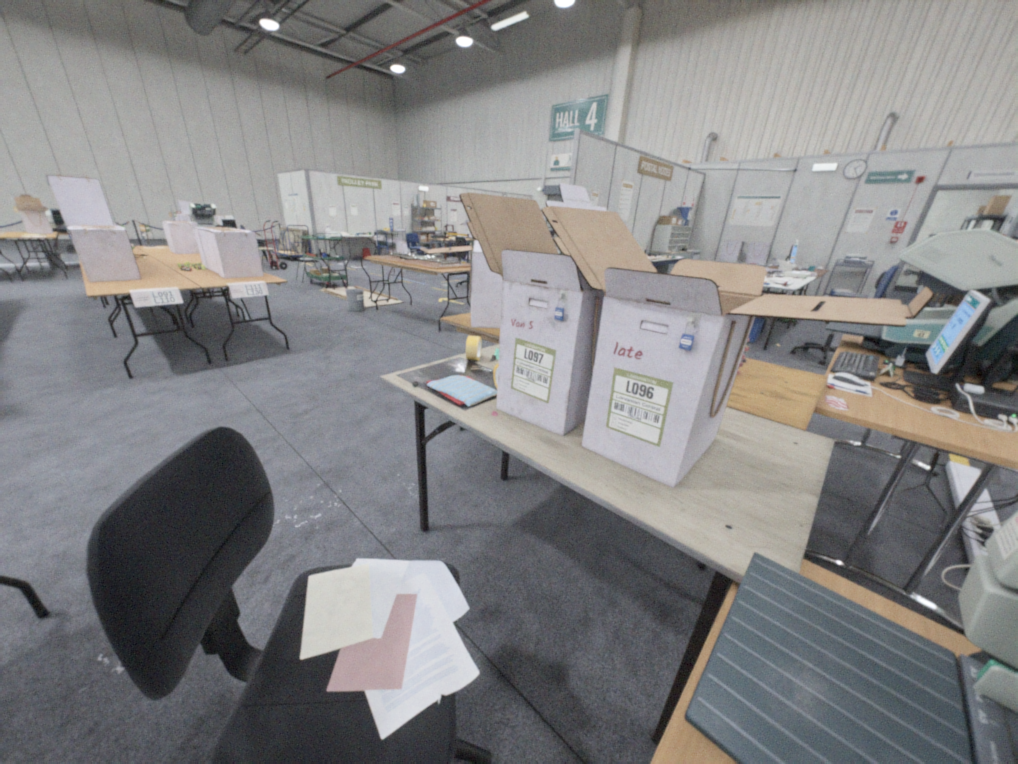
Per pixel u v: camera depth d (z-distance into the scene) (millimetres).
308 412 2745
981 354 1771
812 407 1335
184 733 1040
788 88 10750
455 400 1253
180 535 624
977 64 8527
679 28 12125
